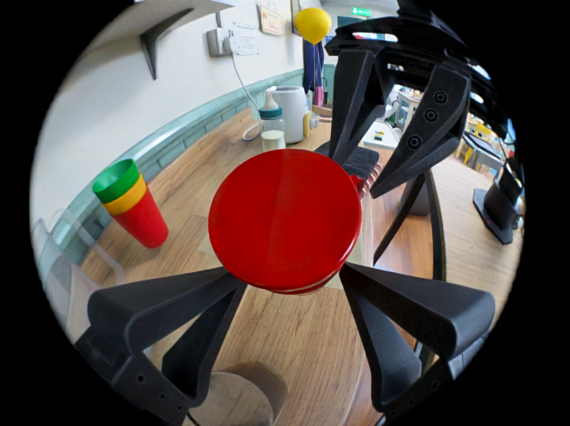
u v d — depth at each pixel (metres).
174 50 0.290
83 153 0.184
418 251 1.154
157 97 0.304
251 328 0.193
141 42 0.200
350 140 0.098
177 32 0.268
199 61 0.377
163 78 0.299
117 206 0.179
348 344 0.168
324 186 0.054
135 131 0.280
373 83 0.097
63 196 0.156
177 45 0.290
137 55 0.211
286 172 0.059
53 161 0.123
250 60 0.611
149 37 0.204
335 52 0.111
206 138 0.477
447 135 0.069
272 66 0.821
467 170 0.405
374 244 1.257
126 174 0.177
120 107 0.230
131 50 0.191
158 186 0.352
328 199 0.052
